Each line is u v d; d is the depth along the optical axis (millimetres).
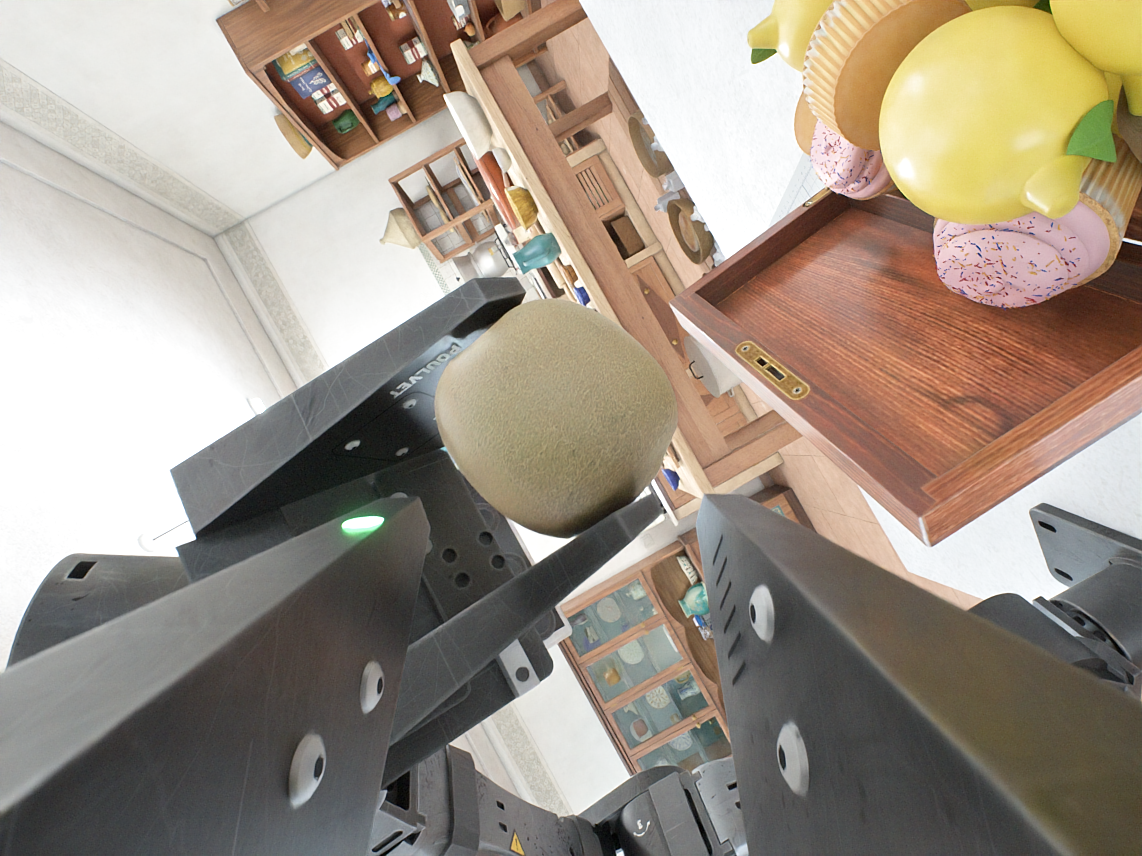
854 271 335
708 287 376
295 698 59
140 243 3783
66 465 2399
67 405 2563
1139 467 374
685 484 2465
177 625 52
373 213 4781
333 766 68
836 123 245
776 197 616
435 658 123
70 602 197
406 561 96
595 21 833
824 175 308
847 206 374
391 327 4763
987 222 195
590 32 3288
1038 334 250
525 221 2228
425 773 297
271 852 55
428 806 284
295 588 60
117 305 3237
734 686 84
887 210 343
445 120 4786
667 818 383
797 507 4272
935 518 210
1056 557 480
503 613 119
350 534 80
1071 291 254
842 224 368
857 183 300
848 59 227
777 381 286
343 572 71
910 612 53
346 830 71
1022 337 252
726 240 800
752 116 578
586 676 4383
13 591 1960
